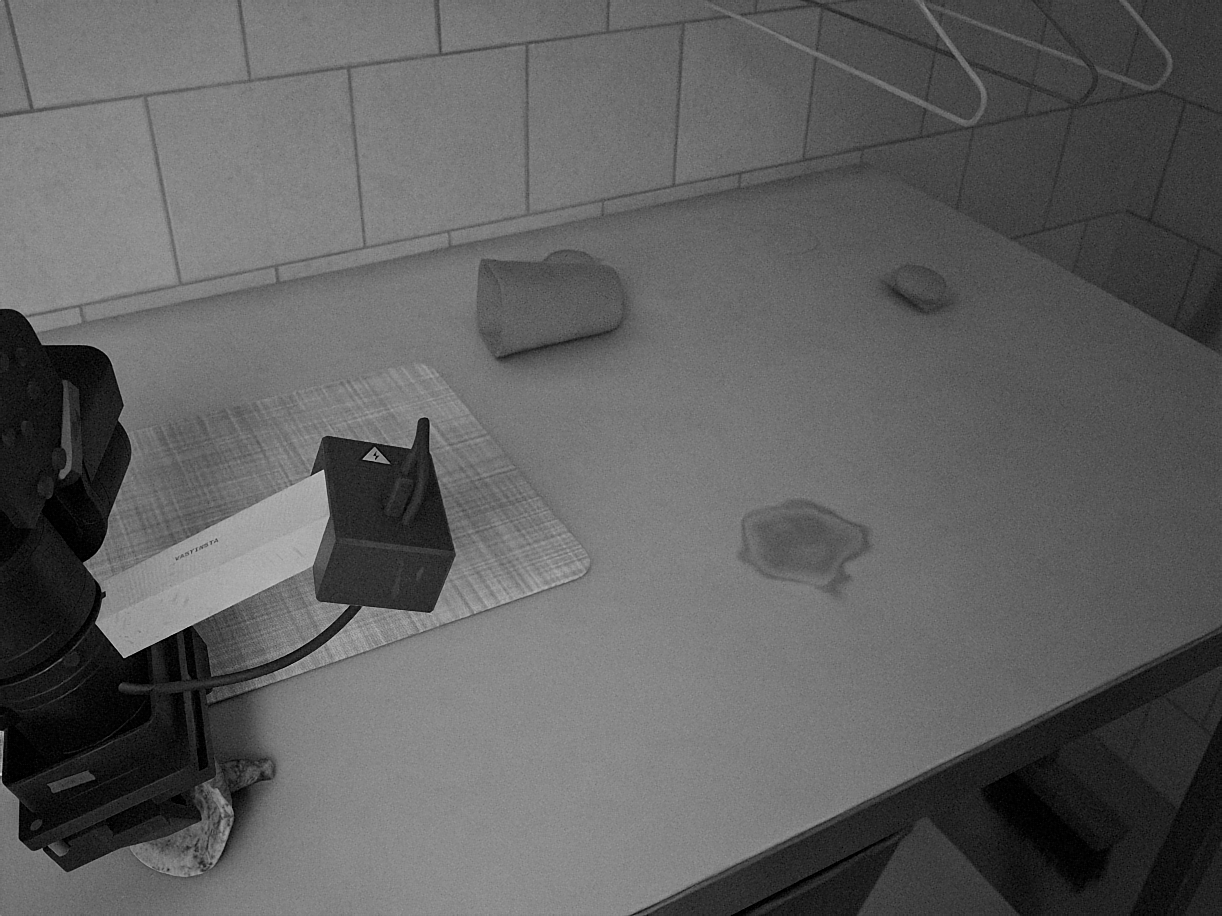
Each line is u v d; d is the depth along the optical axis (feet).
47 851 1.543
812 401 2.822
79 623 1.477
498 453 2.601
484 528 2.390
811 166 3.979
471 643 2.137
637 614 2.211
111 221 2.946
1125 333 3.138
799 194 3.818
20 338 1.303
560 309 2.897
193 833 1.743
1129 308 3.254
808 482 2.560
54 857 1.553
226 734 1.949
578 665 2.101
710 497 2.507
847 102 3.913
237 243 3.136
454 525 2.395
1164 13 4.447
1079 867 5.088
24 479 1.314
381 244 3.345
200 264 3.116
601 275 2.959
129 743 1.508
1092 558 2.381
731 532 2.415
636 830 1.821
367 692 2.034
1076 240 4.891
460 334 3.030
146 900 1.697
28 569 1.404
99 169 2.868
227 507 2.420
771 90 3.736
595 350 2.985
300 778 1.882
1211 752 3.155
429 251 3.408
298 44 2.949
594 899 1.722
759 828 1.831
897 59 3.923
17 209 2.823
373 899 1.710
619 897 1.725
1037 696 2.071
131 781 1.521
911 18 3.863
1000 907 4.268
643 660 2.115
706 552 2.362
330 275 3.271
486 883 1.738
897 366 2.965
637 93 3.502
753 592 2.270
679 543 2.382
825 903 3.545
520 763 1.920
